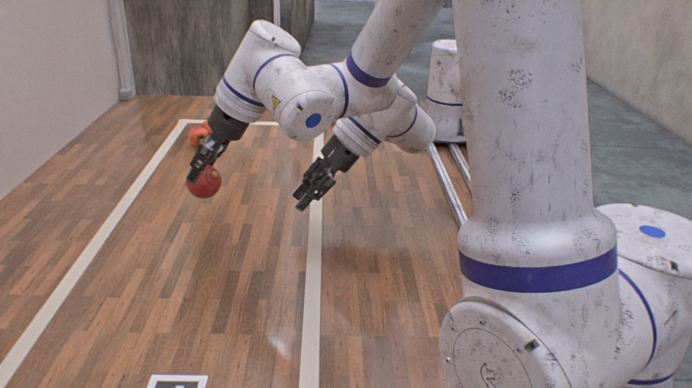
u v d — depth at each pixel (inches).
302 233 47.70
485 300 20.70
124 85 81.09
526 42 18.16
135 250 44.40
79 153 62.13
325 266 43.24
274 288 40.43
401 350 34.93
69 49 64.53
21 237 45.57
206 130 64.64
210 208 51.28
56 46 61.38
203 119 73.97
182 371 32.67
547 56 18.22
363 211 51.71
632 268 23.08
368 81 35.85
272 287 40.53
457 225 49.85
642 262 23.18
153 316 37.11
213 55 150.27
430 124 47.92
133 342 34.76
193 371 32.71
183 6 120.93
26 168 55.80
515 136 19.03
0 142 51.15
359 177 58.61
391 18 31.63
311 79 34.93
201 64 138.10
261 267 42.82
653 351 22.37
